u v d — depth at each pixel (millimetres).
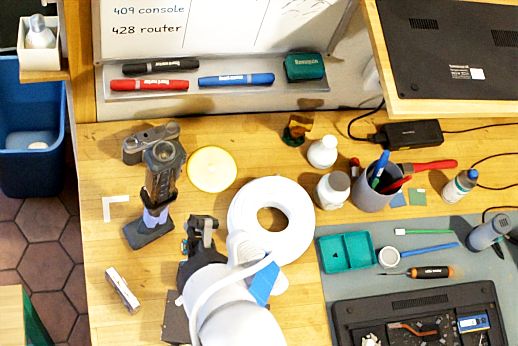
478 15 1116
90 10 1041
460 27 1097
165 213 1251
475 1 1127
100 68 1208
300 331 1357
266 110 1483
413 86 1035
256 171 1435
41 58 1161
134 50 1154
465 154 1568
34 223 2095
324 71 1235
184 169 1401
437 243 1481
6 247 2053
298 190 1382
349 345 1343
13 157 1784
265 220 1408
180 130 1424
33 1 2043
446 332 1407
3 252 2046
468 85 1064
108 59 1161
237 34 1165
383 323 1372
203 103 1406
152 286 1317
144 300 1305
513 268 1508
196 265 787
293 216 1367
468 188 1435
